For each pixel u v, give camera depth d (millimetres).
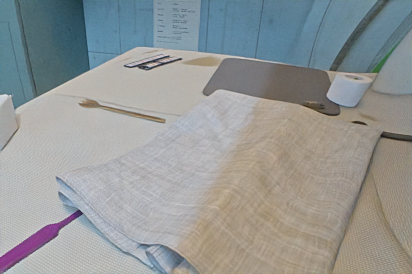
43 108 447
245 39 1131
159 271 210
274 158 272
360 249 213
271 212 233
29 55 1188
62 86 522
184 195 256
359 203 253
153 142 325
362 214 242
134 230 229
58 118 417
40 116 425
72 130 386
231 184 241
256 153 277
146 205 250
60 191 254
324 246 203
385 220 235
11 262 217
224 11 1108
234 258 199
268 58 1129
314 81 495
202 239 201
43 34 1216
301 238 214
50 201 276
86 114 423
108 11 1333
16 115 432
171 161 302
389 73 435
